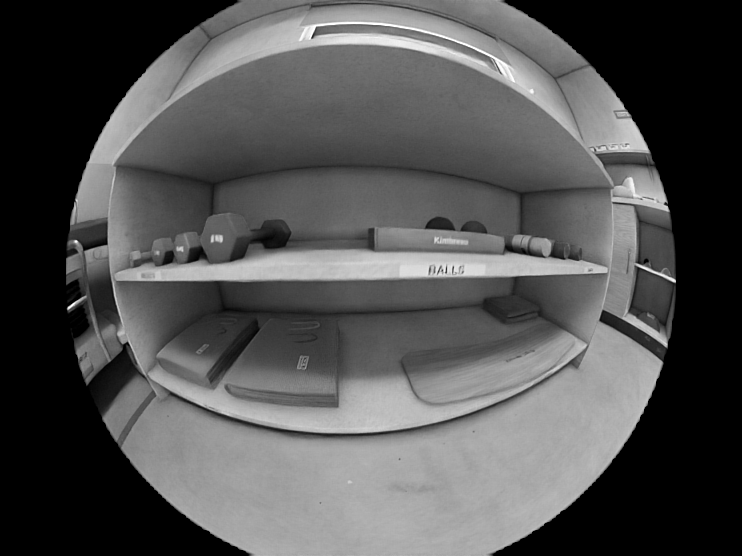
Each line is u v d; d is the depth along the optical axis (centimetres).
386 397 35.9
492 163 48.5
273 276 20.1
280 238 40.7
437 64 13.8
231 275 19.5
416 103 25.6
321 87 20.5
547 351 39.6
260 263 20.2
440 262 21.7
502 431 29.2
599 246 32.7
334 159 58.5
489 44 39.4
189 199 46.7
